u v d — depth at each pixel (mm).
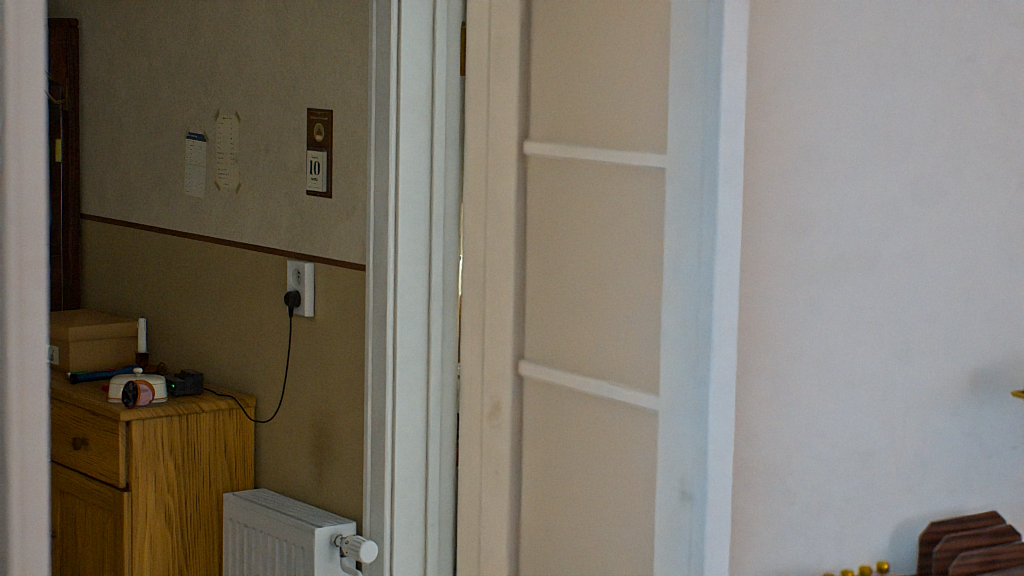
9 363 1842
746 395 2740
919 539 2920
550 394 2766
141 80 4924
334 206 4267
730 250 2429
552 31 2719
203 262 4732
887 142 2861
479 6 2892
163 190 4869
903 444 2957
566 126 2702
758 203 2714
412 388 4143
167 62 4816
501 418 2843
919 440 2978
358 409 4240
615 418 2639
